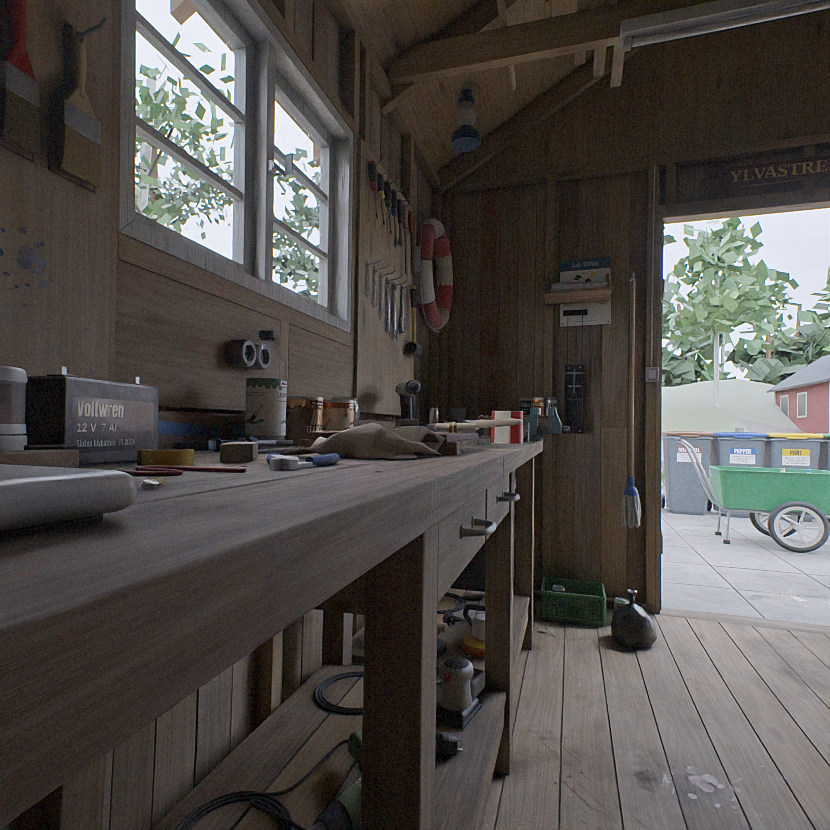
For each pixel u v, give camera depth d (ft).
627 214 9.537
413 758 1.968
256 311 4.349
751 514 16.236
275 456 1.949
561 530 9.716
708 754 5.228
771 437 20.617
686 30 6.137
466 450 3.774
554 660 7.191
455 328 10.353
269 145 4.636
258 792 3.415
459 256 10.364
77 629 0.463
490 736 4.110
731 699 6.299
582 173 9.612
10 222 2.426
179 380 3.502
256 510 0.973
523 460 4.684
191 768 3.916
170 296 3.420
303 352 5.096
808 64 8.862
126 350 3.091
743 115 9.097
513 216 10.090
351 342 6.198
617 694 6.324
